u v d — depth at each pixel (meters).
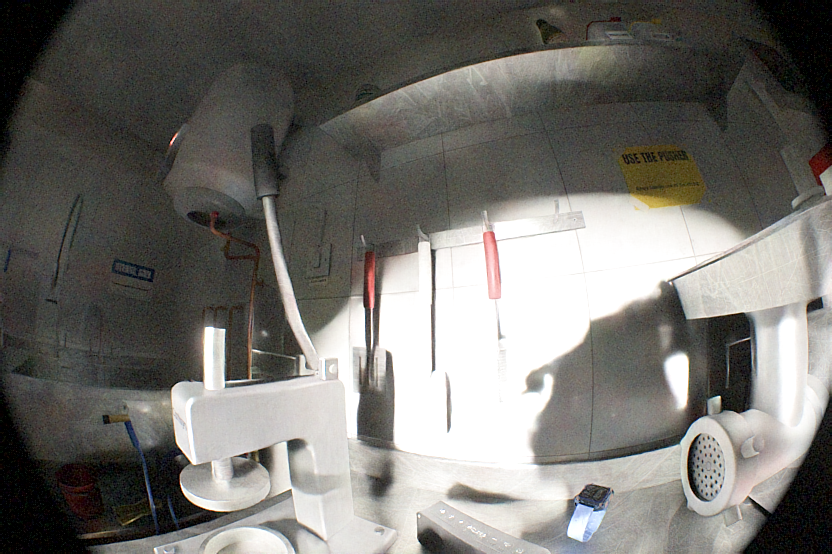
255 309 0.742
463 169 0.541
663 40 0.226
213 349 0.185
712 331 0.249
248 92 0.603
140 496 0.441
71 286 0.547
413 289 0.522
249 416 0.185
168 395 0.694
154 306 1.062
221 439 0.151
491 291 0.408
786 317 0.060
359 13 0.664
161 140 1.040
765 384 0.068
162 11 0.352
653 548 0.094
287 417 0.226
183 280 1.185
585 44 0.301
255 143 0.254
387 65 0.799
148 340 0.983
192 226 1.311
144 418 0.554
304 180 0.784
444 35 0.725
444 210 0.536
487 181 0.510
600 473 0.270
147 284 1.031
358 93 0.593
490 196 0.499
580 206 0.417
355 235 0.622
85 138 0.552
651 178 0.355
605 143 0.414
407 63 0.752
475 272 0.476
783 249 0.051
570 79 0.384
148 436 0.538
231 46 0.667
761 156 0.203
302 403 0.250
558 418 0.347
